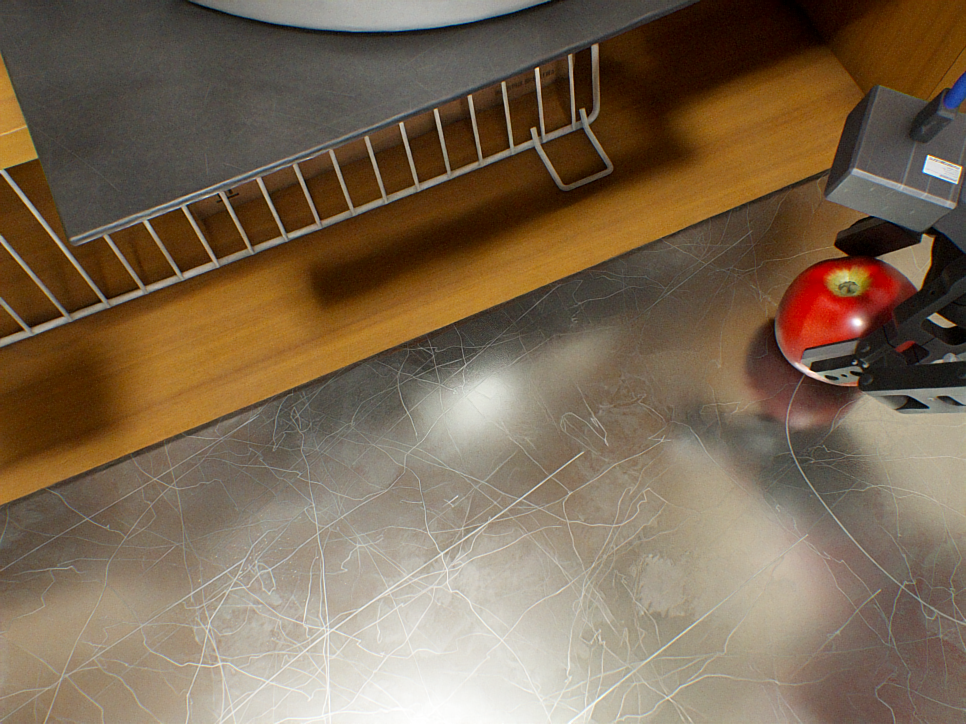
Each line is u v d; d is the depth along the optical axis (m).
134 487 0.472
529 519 0.460
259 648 0.438
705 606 0.441
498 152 0.808
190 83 0.360
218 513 0.466
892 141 0.323
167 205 0.338
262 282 0.759
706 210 0.777
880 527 0.455
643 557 0.451
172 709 0.428
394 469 0.473
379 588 0.448
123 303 0.753
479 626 0.439
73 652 0.440
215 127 0.351
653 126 0.815
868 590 0.443
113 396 0.719
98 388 0.722
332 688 0.430
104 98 0.358
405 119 0.355
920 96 0.758
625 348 0.498
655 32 0.859
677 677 0.428
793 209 0.532
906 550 0.450
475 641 0.436
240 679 0.433
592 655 0.433
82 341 0.740
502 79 0.361
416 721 0.423
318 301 0.750
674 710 0.422
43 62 0.365
